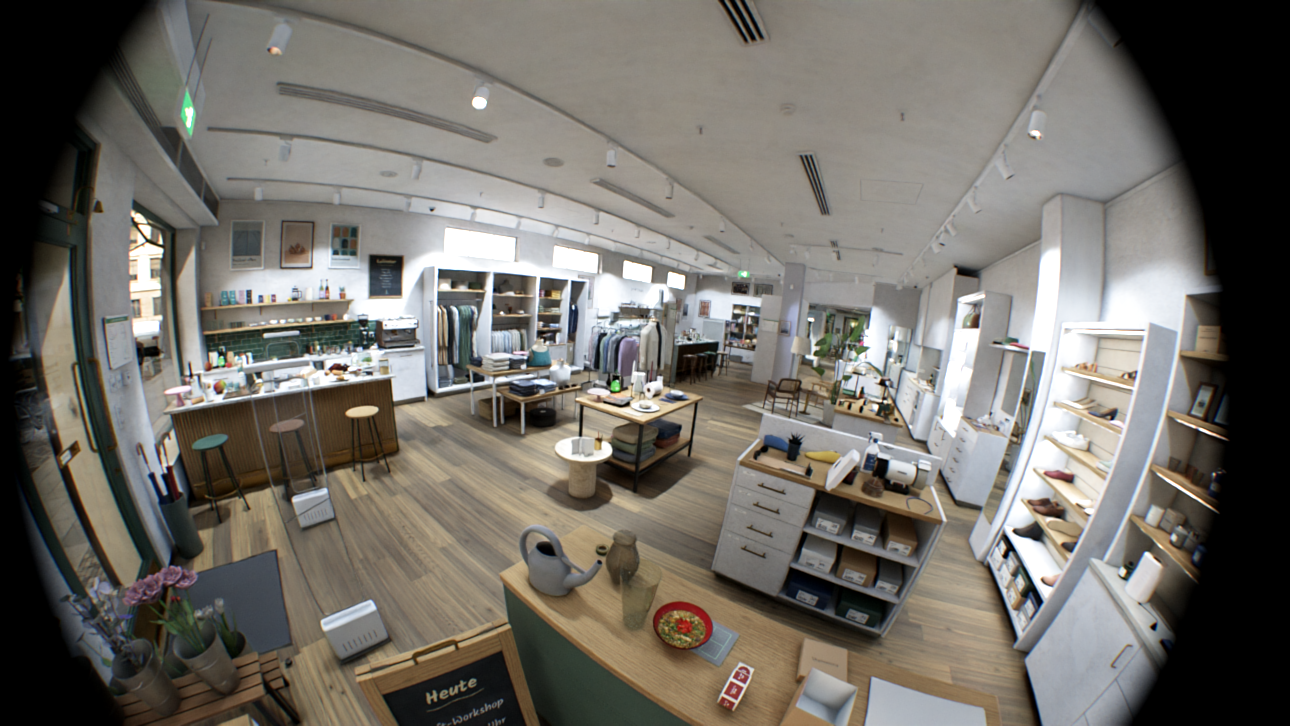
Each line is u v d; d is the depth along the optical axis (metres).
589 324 9.039
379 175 3.093
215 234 2.590
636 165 3.132
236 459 2.080
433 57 1.313
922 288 6.877
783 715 0.551
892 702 0.510
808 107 1.653
